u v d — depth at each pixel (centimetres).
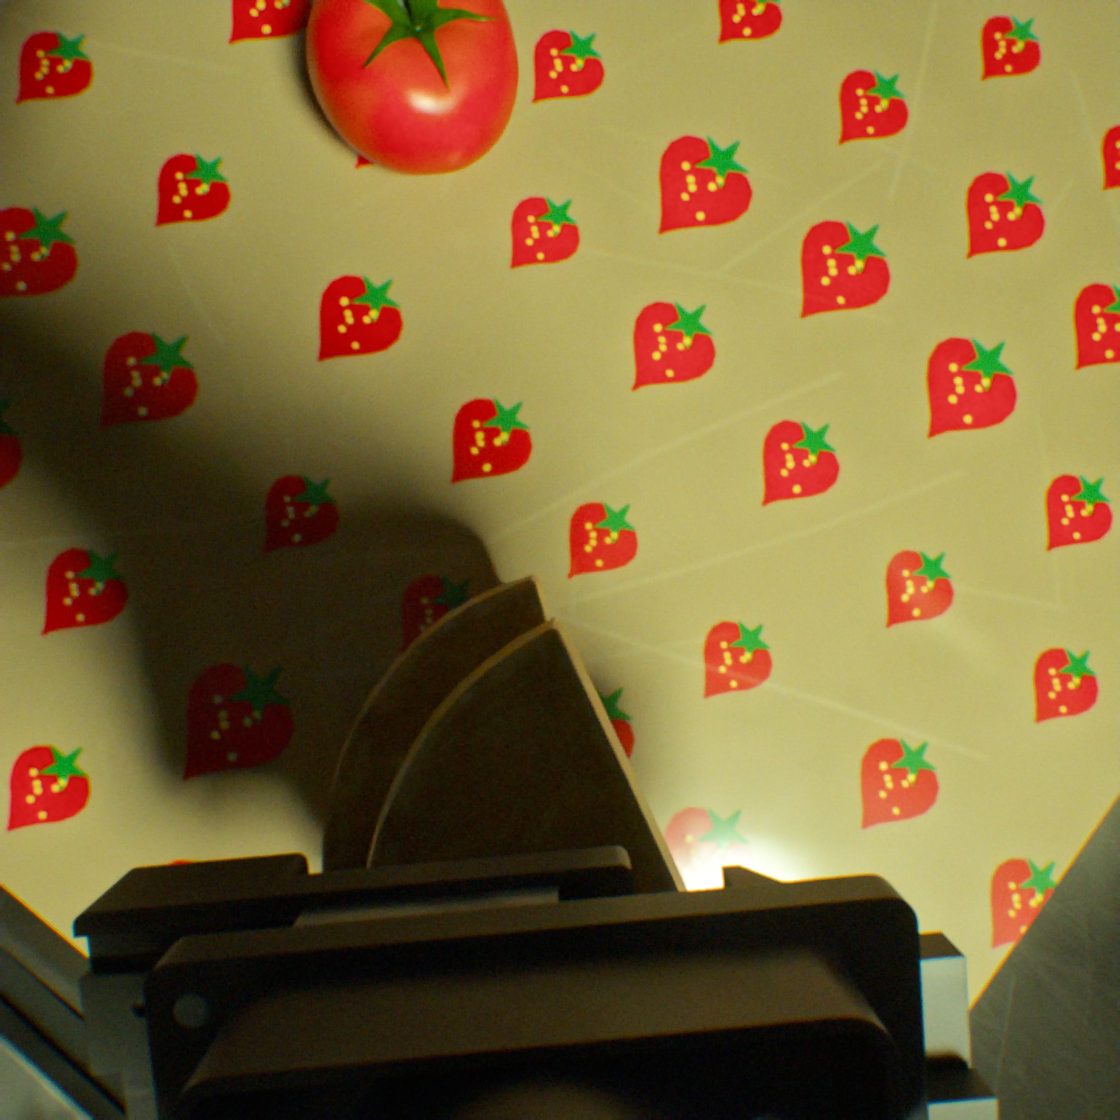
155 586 23.3
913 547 25.4
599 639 24.3
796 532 25.1
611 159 25.5
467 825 15.6
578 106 25.6
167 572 23.3
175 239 24.1
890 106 26.5
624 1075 9.1
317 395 24.1
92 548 23.2
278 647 23.5
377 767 18.5
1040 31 27.3
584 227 25.3
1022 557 25.7
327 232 24.5
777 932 10.8
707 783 24.2
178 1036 10.7
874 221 26.2
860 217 26.1
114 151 24.2
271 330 24.2
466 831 15.6
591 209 25.4
